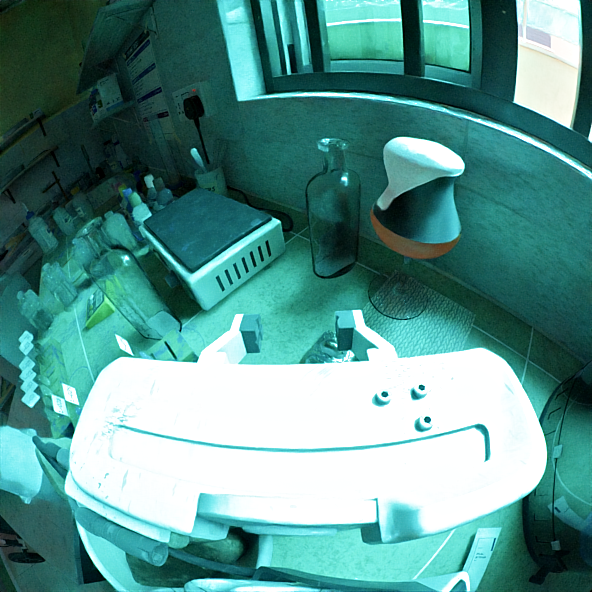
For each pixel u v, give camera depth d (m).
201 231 0.337
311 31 0.253
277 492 0.061
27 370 0.195
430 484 0.053
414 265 0.348
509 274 0.250
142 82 0.512
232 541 0.121
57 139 1.057
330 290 0.336
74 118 1.075
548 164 0.137
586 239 0.137
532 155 0.147
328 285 0.342
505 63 0.127
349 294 0.328
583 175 0.108
